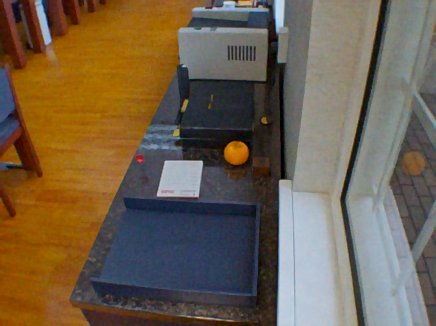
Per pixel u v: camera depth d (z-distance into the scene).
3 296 1.707
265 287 0.735
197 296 0.691
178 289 0.685
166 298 0.708
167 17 5.199
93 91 3.411
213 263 0.777
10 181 2.417
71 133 2.856
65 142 2.761
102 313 0.741
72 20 5.161
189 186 0.959
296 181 0.829
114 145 2.704
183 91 1.304
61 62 4.055
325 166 0.792
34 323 1.598
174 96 1.365
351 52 0.624
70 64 3.984
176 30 4.698
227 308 0.700
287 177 1.023
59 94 3.407
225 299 0.687
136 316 0.715
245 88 1.244
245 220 0.870
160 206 0.892
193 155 1.081
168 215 0.889
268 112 1.257
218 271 0.761
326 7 0.579
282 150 1.339
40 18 4.328
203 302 0.705
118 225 0.876
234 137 1.071
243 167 1.032
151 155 1.087
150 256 0.794
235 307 0.702
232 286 0.731
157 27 4.840
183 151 1.097
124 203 0.934
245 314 0.689
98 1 6.334
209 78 1.452
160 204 0.887
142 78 3.577
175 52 4.079
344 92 0.675
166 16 5.243
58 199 2.266
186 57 1.405
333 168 0.793
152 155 1.087
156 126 1.208
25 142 2.247
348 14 0.581
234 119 1.091
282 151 1.336
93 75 3.701
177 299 0.706
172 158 1.073
